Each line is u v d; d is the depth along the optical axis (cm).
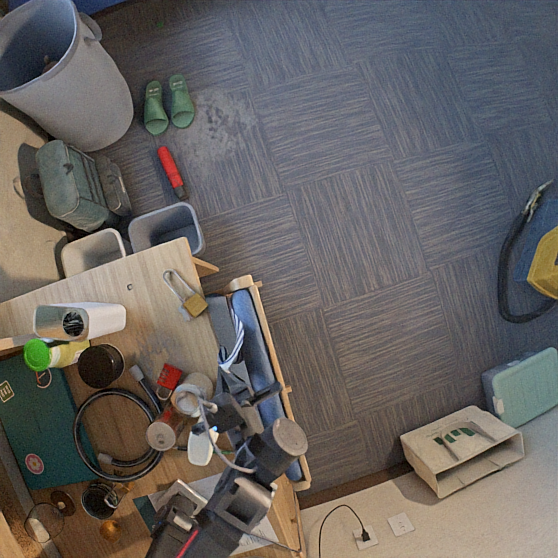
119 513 74.2
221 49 156.4
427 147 154.8
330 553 106.7
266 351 71.0
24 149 122.8
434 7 158.0
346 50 156.5
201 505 73.1
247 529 42.1
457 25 157.6
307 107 155.3
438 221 153.5
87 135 135.0
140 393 75.4
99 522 74.0
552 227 134.3
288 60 156.2
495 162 154.8
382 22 157.3
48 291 76.1
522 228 153.6
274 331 151.6
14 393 73.3
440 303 152.2
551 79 157.0
